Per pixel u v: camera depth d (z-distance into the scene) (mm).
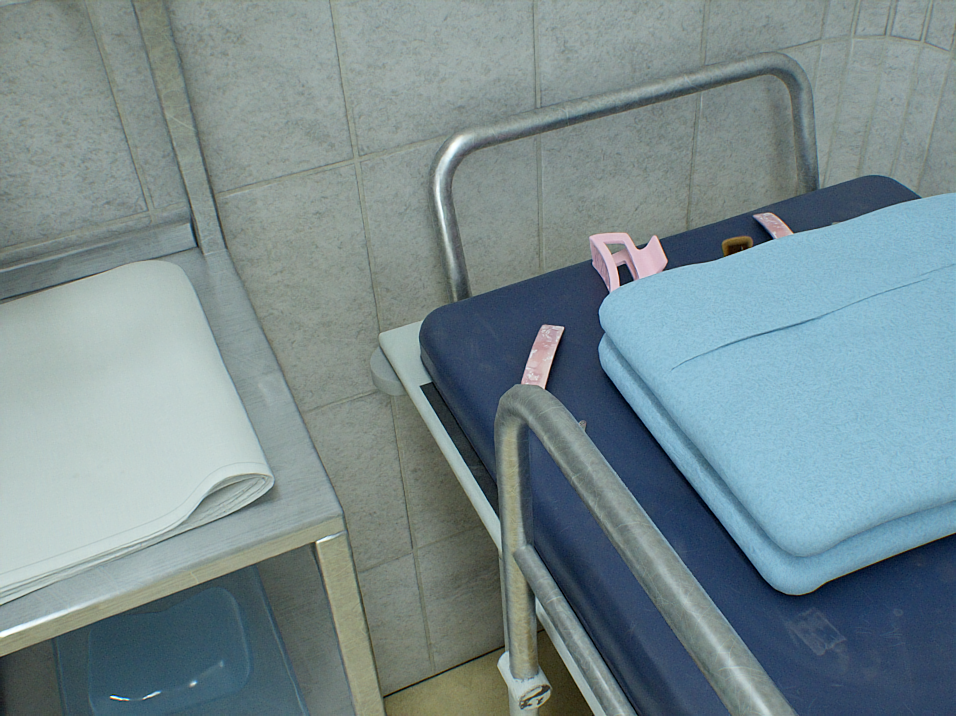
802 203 1095
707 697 649
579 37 1042
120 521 700
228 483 702
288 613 1081
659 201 1217
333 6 919
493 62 1017
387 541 1358
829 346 778
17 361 832
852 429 706
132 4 827
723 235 1057
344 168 1015
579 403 866
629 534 473
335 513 710
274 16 900
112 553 684
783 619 690
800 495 667
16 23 816
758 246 896
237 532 700
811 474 678
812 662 663
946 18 1126
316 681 1016
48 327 845
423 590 1452
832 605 696
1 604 660
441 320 969
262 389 814
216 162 954
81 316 854
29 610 657
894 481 674
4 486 734
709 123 1181
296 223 1027
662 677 663
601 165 1149
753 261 875
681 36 1095
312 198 1018
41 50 836
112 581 672
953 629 678
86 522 700
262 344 859
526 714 1071
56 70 849
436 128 1033
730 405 732
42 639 659
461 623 1534
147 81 886
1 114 851
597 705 714
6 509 716
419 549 1398
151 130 911
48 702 1012
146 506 709
